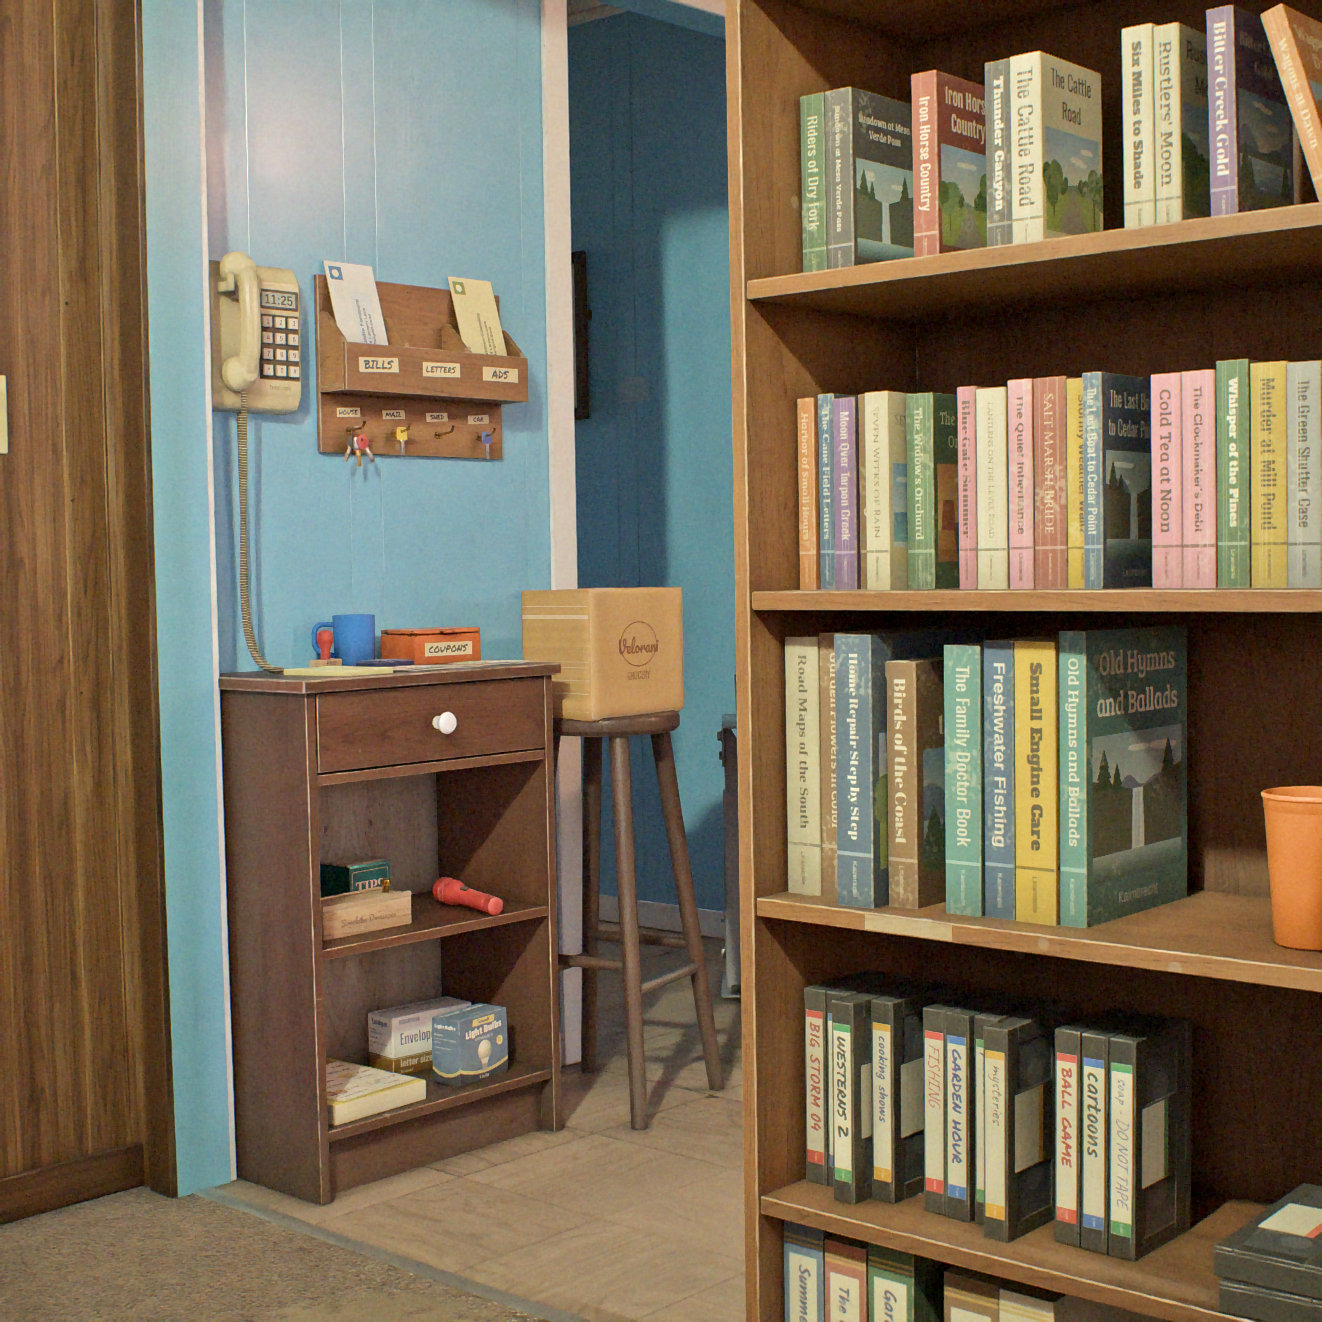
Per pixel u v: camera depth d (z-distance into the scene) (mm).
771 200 1759
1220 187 1506
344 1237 2757
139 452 2889
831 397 1766
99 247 2925
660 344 4993
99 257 2925
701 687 4961
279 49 3162
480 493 3523
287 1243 2742
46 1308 2499
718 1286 2554
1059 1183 1635
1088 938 1544
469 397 3386
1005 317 1864
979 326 1884
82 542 2916
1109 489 1568
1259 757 1713
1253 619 1710
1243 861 1728
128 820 2979
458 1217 2846
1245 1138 1739
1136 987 1807
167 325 2902
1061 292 1716
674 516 4992
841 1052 1750
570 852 3702
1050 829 1600
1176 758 1698
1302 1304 1435
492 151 3523
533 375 3615
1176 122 1534
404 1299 2523
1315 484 1459
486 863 3350
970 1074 1688
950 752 1659
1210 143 1509
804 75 1791
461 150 3467
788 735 1783
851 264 1751
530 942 3287
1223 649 1731
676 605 3460
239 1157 3040
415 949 3400
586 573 5214
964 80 1716
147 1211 2886
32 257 2840
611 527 5143
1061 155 1637
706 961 4669
